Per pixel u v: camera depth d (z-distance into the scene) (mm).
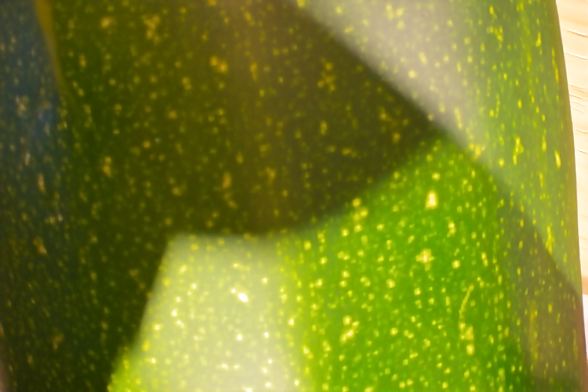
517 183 102
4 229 102
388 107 96
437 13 97
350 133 95
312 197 94
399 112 96
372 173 96
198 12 93
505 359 102
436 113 97
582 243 341
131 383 98
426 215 97
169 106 93
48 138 97
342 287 95
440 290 98
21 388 105
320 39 94
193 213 94
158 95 94
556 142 107
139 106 94
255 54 93
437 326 98
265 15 93
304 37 93
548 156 106
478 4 99
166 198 94
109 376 98
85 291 98
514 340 103
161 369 97
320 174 94
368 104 95
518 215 102
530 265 104
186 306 96
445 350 99
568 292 109
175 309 96
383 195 96
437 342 99
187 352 96
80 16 94
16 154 99
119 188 95
